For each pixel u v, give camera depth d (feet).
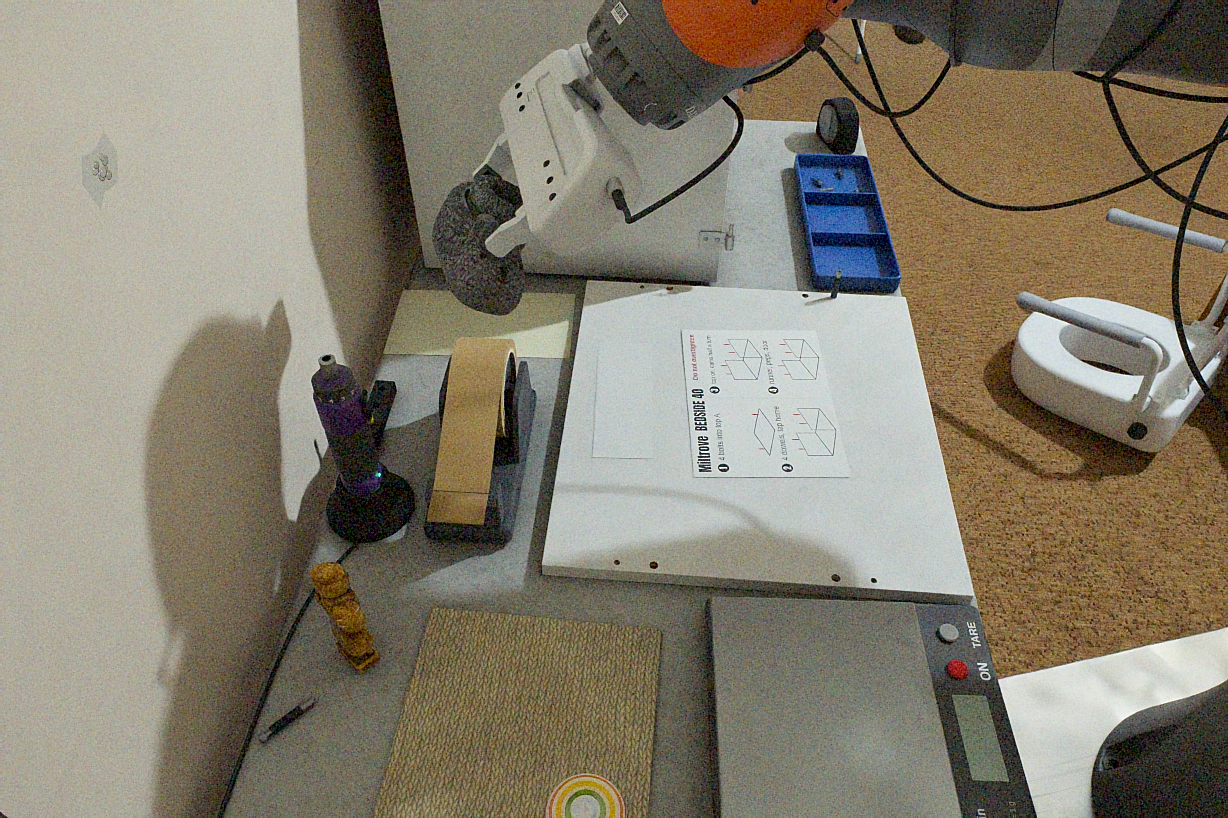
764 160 4.190
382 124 3.450
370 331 3.435
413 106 3.084
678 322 3.309
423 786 2.179
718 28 1.898
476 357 2.685
